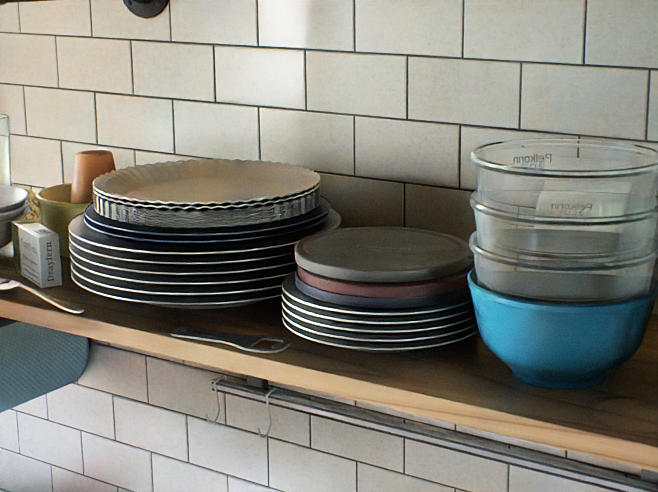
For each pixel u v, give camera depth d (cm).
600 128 110.3
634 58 107.2
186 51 135.9
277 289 112.1
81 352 150.9
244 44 131.1
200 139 137.4
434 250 103.3
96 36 143.2
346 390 95.3
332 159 127.8
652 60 106.3
